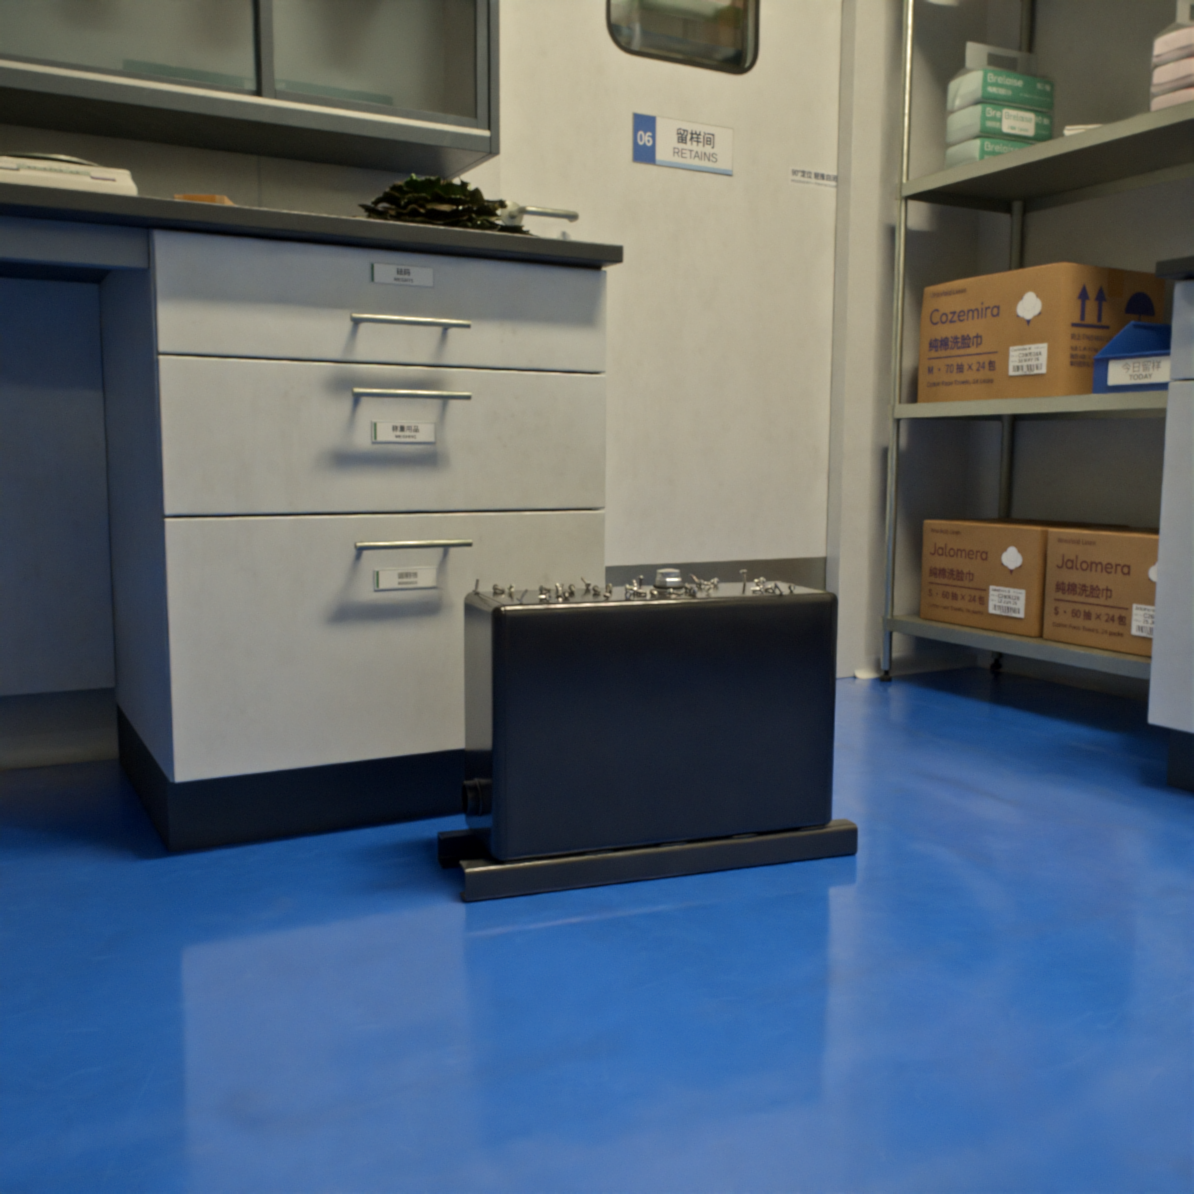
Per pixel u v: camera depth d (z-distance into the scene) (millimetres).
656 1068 1066
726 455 2797
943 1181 901
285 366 1577
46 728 2112
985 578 2682
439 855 1602
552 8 2472
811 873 1569
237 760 1603
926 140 2913
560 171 2520
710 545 2803
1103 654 2361
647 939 1351
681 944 1337
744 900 1472
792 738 1584
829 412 2927
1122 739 2332
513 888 1473
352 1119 981
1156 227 2651
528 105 2470
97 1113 987
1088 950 1328
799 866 1595
